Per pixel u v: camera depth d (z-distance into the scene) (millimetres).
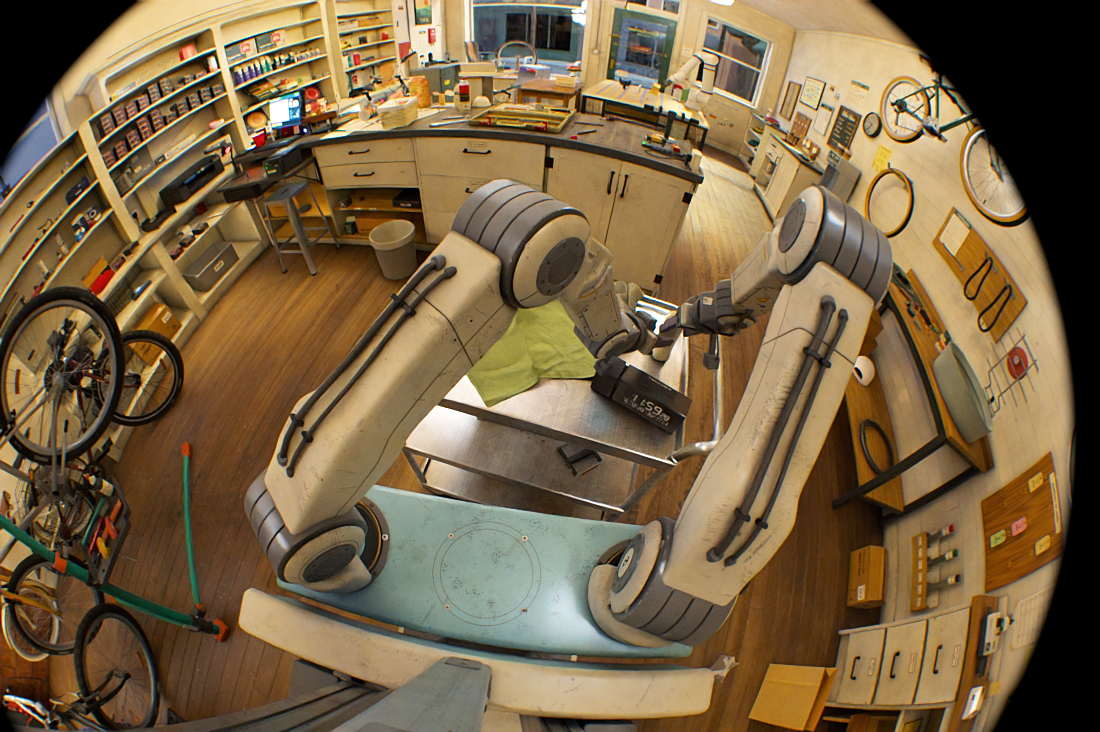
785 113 2476
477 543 431
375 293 1987
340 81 2226
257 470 1489
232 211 1967
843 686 867
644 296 846
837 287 165
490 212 234
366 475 293
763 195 2893
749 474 219
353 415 261
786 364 198
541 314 831
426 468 1344
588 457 1023
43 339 848
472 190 1642
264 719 143
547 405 723
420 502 452
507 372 753
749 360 1810
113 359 780
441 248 254
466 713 138
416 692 158
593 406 723
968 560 554
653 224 1502
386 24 2021
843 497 1324
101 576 560
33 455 467
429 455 1010
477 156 1448
